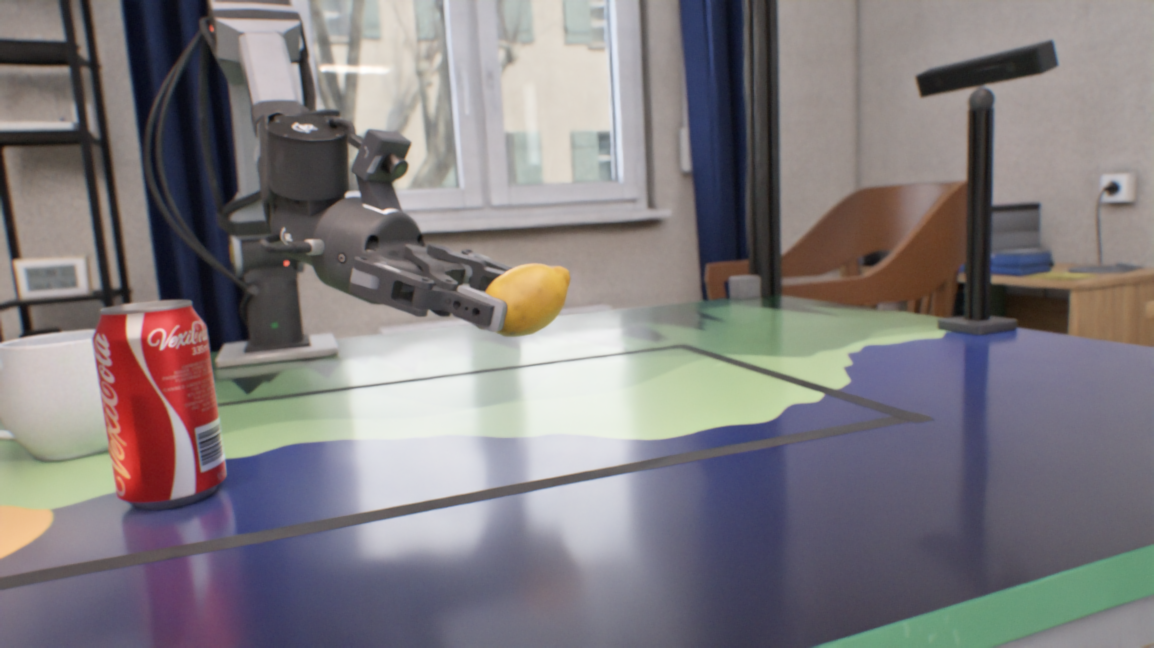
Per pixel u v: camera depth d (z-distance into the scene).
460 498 0.456
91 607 0.347
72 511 0.471
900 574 0.338
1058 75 2.174
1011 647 0.341
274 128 0.576
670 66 2.642
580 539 0.391
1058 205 2.221
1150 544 0.350
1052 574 0.331
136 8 1.926
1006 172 2.370
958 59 2.486
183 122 2.012
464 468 0.511
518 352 0.926
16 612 0.347
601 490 0.456
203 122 0.895
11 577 0.383
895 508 0.409
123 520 0.452
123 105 2.084
